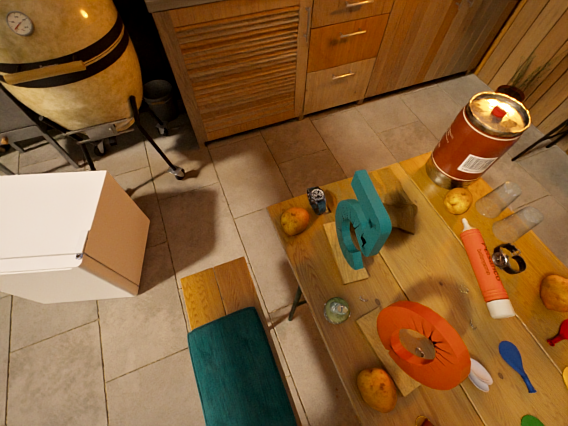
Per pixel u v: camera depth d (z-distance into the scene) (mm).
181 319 1405
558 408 610
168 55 1356
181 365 1307
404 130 2094
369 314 679
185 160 1900
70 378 1270
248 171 1868
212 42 1389
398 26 1733
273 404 824
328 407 1242
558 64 1906
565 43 1825
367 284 733
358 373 633
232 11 1308
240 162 1904
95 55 1059
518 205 1793
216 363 873
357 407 602
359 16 1577
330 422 1216
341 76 1828
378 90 2138
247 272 1049
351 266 705
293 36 1526
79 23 979
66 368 1289
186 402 1238
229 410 814
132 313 1413
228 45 1431
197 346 891
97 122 1260
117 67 1155
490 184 1869
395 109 2204
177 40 1318
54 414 1205
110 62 1119
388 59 1921
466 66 2313
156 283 1490
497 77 2280
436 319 434
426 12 1728
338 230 746
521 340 676
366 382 572
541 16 1894
